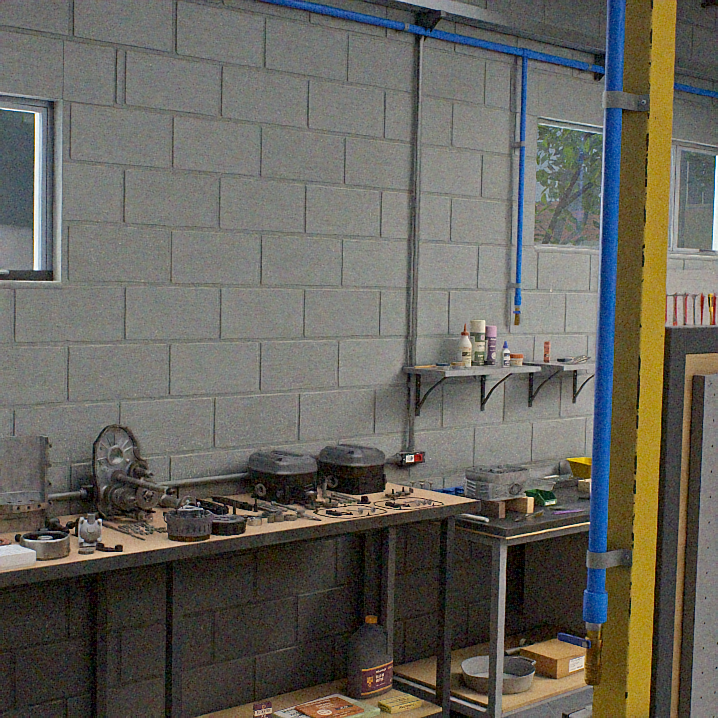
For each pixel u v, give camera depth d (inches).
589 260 234.85
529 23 211.06
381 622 201.93
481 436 217.15
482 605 220.23
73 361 162.34
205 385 176.80
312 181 187.87
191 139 172.52
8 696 159.00
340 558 196.49
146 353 169.84
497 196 215.99
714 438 71.86
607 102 65.74
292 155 184.78
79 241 161.81
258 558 185.31
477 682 192.57
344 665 198.56
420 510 173.16
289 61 183.27
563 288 229.89
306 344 188.95
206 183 174.68
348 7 190.28
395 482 203.79
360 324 196.20
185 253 173.09
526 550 222.91
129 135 165.84
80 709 166.29
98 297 164.25
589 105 231.72
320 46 187.07
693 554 71.67
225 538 150.71
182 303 173.26
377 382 199.51
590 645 67.43
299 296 187.40
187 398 175.02
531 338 224.58
